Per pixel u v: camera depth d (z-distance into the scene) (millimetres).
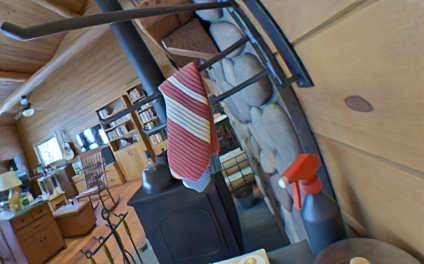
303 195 261
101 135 5003
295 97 282
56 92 6032
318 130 226
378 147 96
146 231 883
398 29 55
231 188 1526
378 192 99
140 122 4556
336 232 140
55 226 2109
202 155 315
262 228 872
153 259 1211
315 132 239
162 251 817
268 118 344
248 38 282
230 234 653
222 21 436
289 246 219
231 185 1510
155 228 855
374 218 105
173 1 490
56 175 5246
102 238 674
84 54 5549
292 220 421
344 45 115
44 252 1779
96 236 2099
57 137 5913
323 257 121
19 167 5761
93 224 2419
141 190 1043
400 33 54
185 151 335
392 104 74
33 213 2010
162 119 1134
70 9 5195
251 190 1258
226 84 889
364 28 84
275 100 336
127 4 3166
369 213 114
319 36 151
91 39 3594
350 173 151
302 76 217
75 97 5633
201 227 732
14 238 1694
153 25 532
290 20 197
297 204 192
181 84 346
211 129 339
